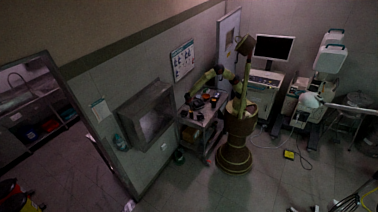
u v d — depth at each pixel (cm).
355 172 241.0
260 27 276.3
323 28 235.6
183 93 256.2
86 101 134.8
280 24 259.5
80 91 128.6
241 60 325.4
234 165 247.0
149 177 246.6
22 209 213.3
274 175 249.5
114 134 168.5
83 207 242.8
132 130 165.6
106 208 238.6
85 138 344.7
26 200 218.3
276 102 335.9
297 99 276.6
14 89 322.2
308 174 245.6
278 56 263.2
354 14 212.4
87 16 118.0
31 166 306.0
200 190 244.1
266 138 300.0
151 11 162.3
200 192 242.0
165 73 206.5
